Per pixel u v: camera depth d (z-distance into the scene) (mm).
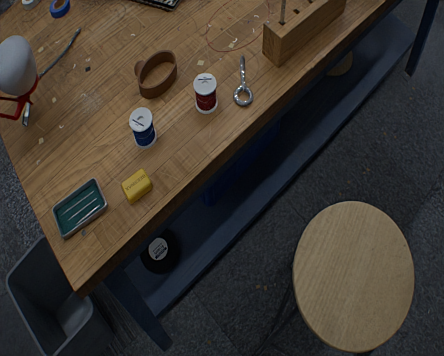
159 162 739
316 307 876
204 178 754
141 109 728
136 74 806
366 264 912
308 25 807
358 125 1824
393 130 1809
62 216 694
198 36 868
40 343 1110
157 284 1341
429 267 1522
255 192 1473
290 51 816
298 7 795
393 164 1733
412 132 1803
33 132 780
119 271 810
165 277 1351
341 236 944
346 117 1601
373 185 1693
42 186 726
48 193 719
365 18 890
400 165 1730
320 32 867
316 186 1701
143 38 874
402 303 865
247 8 903
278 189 1475
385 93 1902
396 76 1949
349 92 1653
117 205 705
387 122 1829
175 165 735
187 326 1475
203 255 1381
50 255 1321
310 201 1673
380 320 853
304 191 1693
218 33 870
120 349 1439
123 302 912
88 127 778
